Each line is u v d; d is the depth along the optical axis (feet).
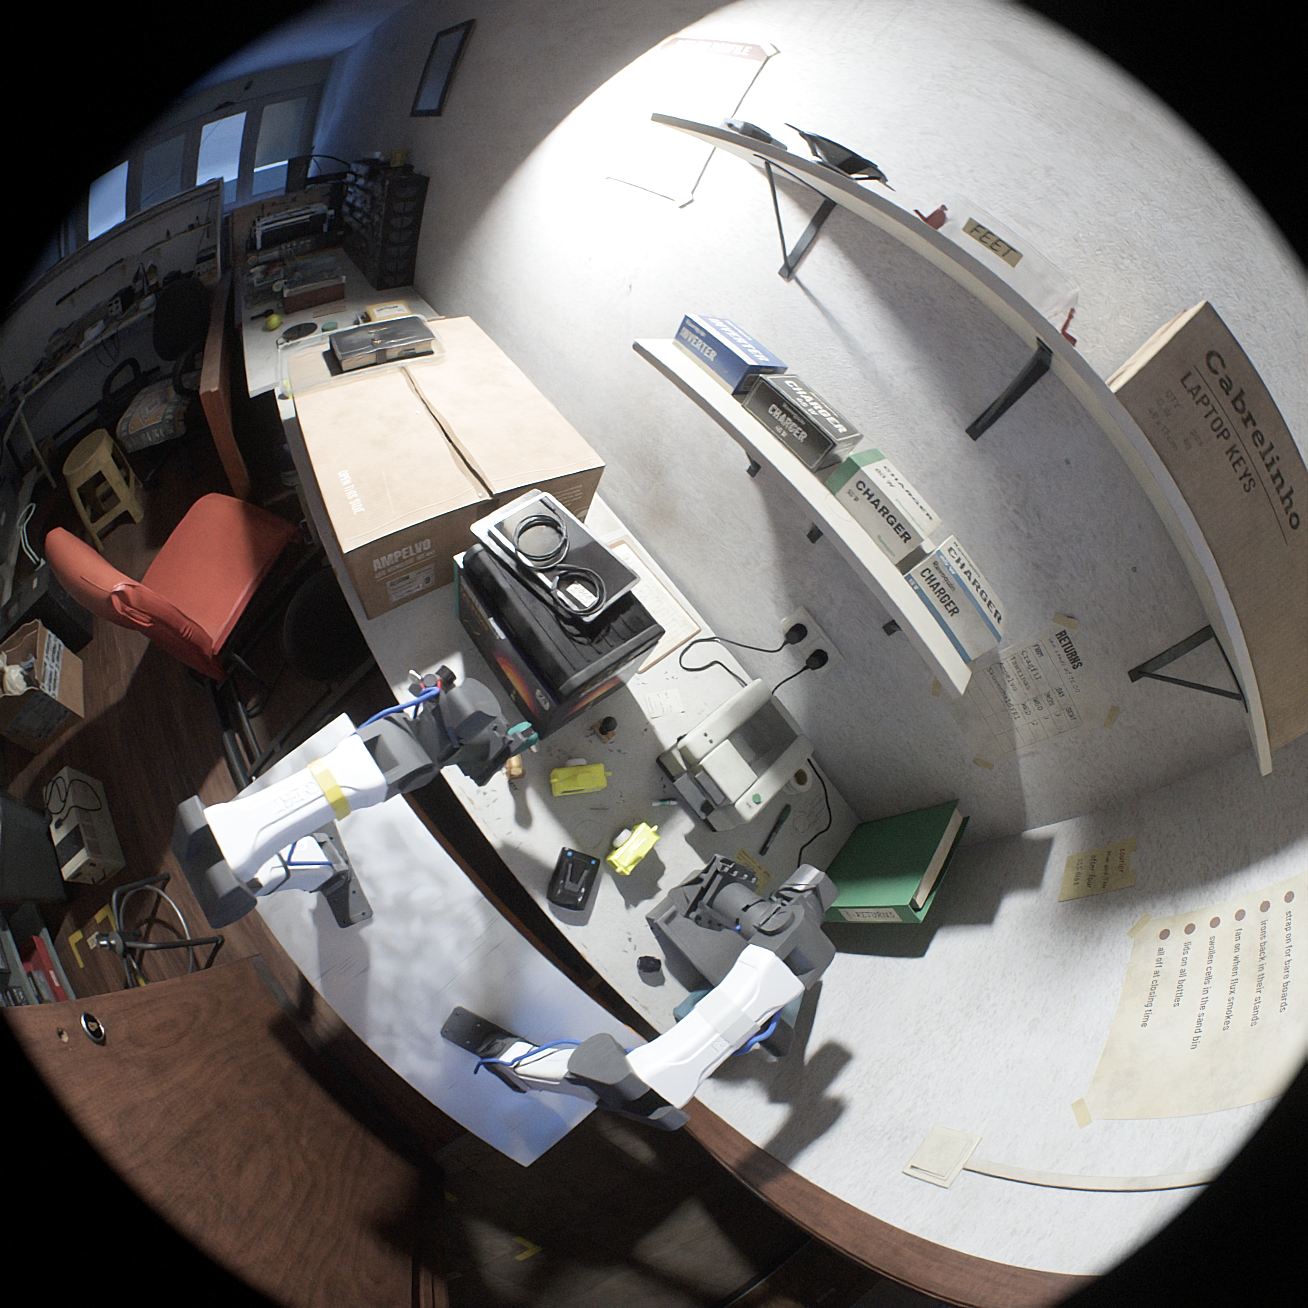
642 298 2.514
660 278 2.329
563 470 2.817
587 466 2.923
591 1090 1.070
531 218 2.613
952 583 1.637
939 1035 1.504
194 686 3.468
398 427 2.460
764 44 0.718
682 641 3.522
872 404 1.968
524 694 2.532
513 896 4.261
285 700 4.034
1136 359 0.701
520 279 3.139
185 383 3.249
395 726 1.349
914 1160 0.861
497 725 1.877
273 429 5.217
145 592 1.658
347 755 1.179
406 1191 1.499
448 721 1.439
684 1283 1.921
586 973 4.154
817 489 1.825
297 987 2.808
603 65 1.197
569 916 2.367
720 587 3.479
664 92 1.266
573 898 2.339
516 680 2.518
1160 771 1.470
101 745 2.465
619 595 2.419
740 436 1.814
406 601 2.760
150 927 2.087
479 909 2.147
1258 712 0.593
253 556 3.063
